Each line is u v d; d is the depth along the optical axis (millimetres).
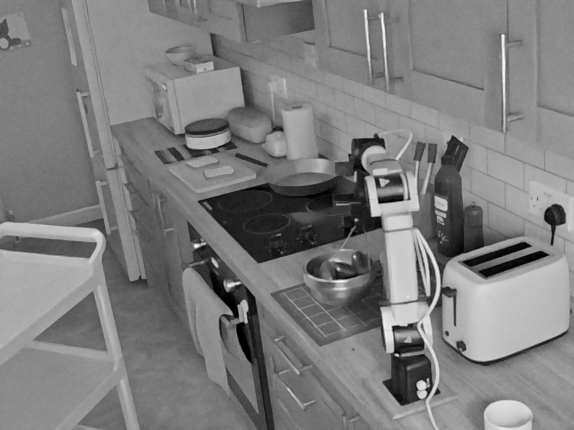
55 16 4702
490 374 1578
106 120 3848
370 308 1879
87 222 5162
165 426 3020
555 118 1247
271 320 2138
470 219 1956
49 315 2183
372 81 1723
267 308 2005
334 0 1894
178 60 3645
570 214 1750
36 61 4740
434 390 1449
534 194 1851
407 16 1591
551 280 1594
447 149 2135
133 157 3374
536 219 1882
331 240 2263
